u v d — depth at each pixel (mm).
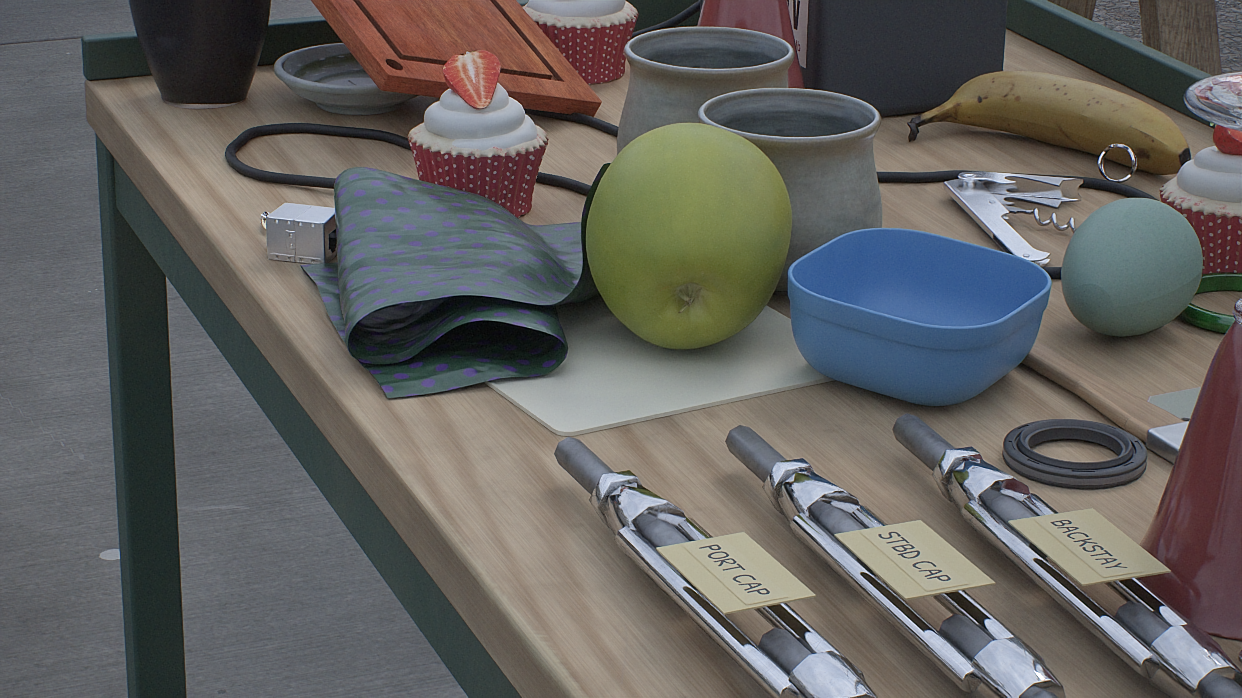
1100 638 913
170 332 3530
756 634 937
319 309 1228
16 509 3015
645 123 1320
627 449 1085
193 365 3424
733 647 894
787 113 1281
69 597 2815
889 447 1090
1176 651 882
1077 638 937
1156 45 3196
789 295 1135
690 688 900
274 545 2938
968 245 1181
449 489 1046
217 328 1366
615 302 1155
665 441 1093
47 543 2935
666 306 1148
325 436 1159
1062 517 966
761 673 877
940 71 1525
